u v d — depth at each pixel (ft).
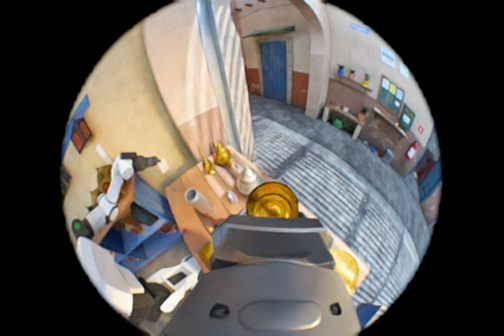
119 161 0.999
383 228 2.765
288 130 7.141
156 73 0.910
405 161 3.127
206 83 1.602
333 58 3.834
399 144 3.273
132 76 0.902
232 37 1.576
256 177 1.736
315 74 5.124
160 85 1.108
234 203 1.920
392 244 2.028
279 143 6.472
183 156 3.231
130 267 2.423
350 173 4.805
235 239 0.263
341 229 3.450
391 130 3.521
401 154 3.357
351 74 3.588
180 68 1.117
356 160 5.210
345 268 1.019
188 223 1.769
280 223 0.331
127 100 1.189
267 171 5.414
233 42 1.725
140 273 2.640
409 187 3.068
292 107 9.292
